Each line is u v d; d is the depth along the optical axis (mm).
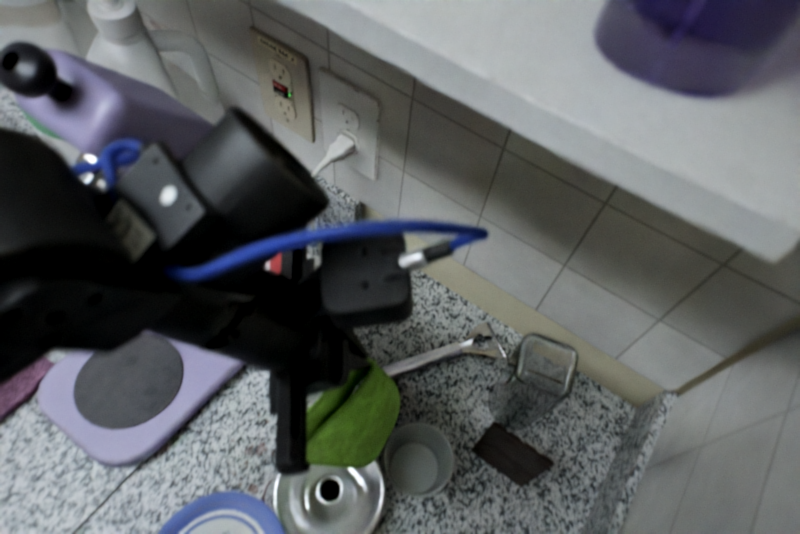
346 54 562
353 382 469
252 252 204
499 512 632
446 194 624
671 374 614
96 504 606
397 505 626
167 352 669
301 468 302
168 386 647
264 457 642
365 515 611
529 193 545
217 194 235
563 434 685
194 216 224
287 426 313
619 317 597
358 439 489
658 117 229
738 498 397
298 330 313
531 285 650
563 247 571
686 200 220
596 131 223
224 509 497
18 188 189
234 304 276
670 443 570
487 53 242
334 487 631
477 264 686
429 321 751
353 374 436
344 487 588
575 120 225
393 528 614
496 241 630
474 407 693
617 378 697
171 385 648
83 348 217
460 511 629
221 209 236
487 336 729
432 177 618
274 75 650
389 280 282
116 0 570
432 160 597
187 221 225
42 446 632
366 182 706
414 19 250
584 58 246
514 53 244
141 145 244
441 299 771
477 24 252
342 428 456
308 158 750
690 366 587
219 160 235
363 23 256
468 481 646
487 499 638
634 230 500
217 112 704
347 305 275
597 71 242
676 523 458
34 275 184
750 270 461
